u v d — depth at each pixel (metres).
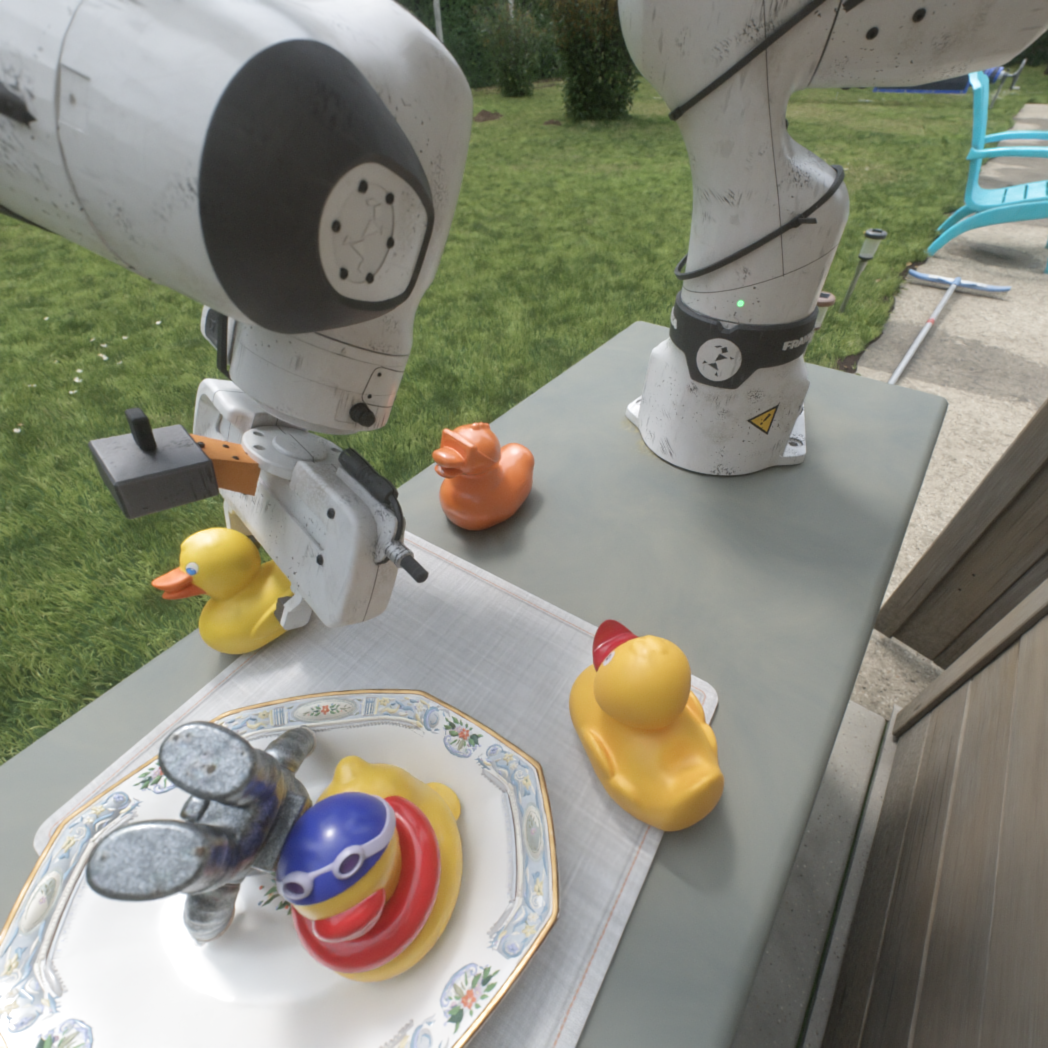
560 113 8.677
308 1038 0.206
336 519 0.265
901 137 5.810
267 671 0.346
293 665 0.349
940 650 1.077
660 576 0.401
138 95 0.132
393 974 0.210
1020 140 5.705
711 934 0.242
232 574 0.325
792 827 0.274
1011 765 0.604
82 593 1.339
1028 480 0.816
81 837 0.250
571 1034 0.217
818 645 0.352
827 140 5.897
